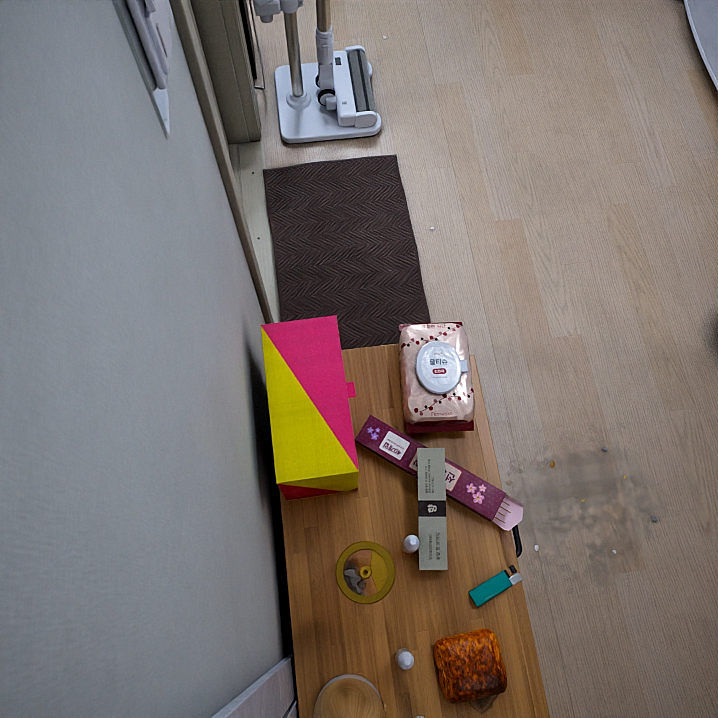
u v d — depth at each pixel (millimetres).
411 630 910
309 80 1868
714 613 1392
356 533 956
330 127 1808
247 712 513
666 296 1664
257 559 768
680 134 1851
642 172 1802
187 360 501
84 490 266
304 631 907
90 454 277
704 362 1600
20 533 209
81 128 315
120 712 276
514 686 886
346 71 1815
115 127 376
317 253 1689
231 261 859
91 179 322
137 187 410
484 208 1752
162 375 417
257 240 1703
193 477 473
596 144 1834
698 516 1465
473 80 1912
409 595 926
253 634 669
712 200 1772
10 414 211
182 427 457
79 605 247
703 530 1454
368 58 1936
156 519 365
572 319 1637
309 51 1943
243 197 1750
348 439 853
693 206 1764
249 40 1772
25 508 214
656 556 1433
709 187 1787
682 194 1778
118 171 371
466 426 991
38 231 250
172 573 385
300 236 1707
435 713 873
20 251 233
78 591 248
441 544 917
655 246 1717
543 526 1452
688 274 1688
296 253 1687
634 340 1619
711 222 1746
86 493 267
